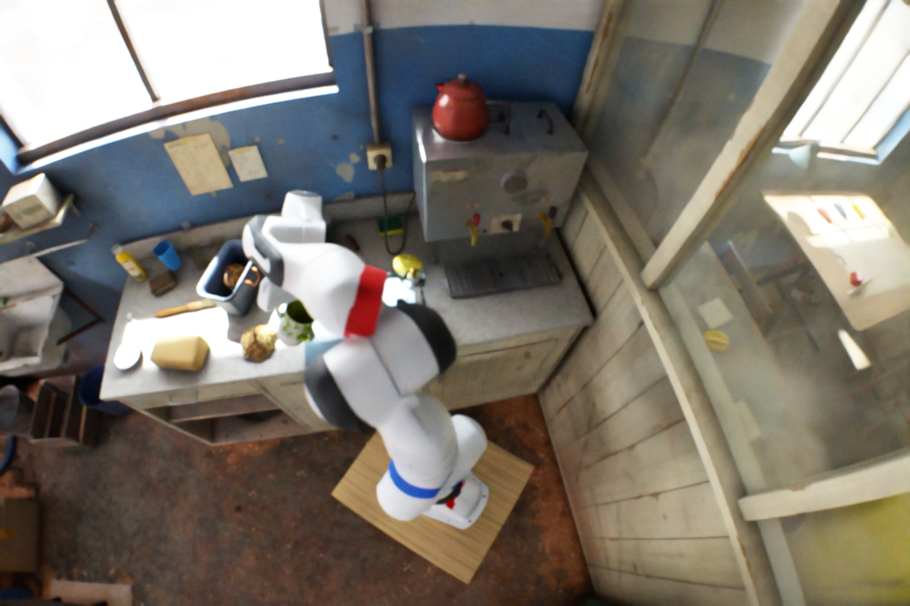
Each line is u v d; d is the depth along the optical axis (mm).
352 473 1028
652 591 1002
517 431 1850
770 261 2521
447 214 1053
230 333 1080
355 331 492
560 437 1692
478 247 1312
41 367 1072
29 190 744
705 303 1386
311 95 926
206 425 1552
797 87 453
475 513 989
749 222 1969
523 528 1611
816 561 1173
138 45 725
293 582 1403
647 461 1015
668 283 951
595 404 1312
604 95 1063
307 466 1681
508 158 925
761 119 523
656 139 1289
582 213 1203
